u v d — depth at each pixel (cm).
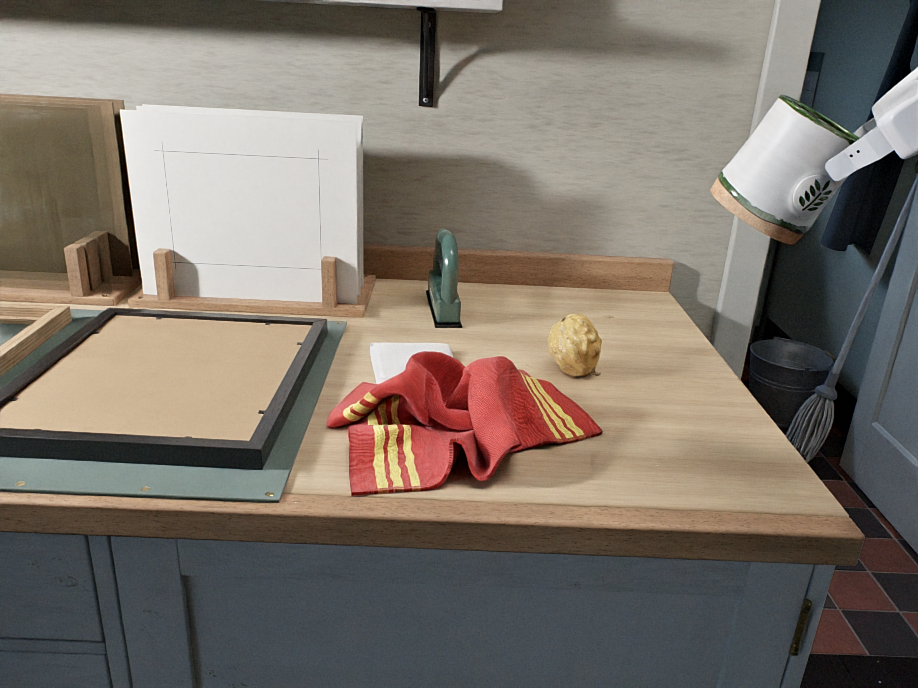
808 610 71.1
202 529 64.8
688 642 74.6
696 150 120.1
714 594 71.3
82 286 105.9
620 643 74.6
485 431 71.3
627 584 70.9
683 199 123.1
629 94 116.9
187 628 73.1
